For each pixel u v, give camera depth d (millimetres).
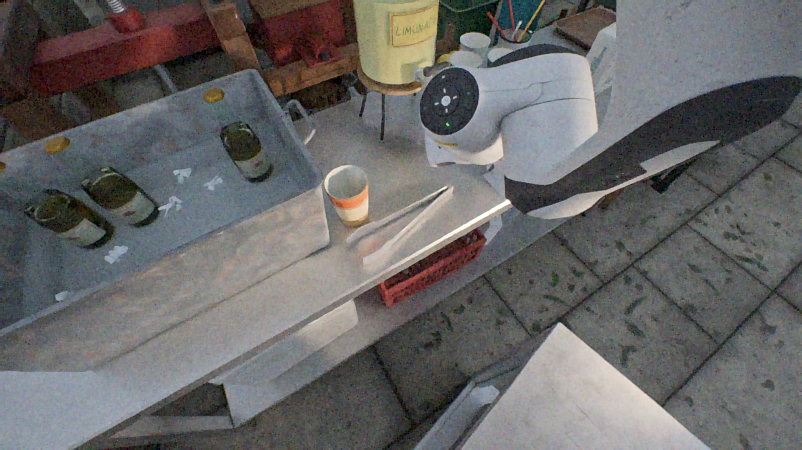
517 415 441
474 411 980
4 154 469
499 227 1178
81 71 707
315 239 543
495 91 303
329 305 536
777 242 1449
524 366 479
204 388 1159
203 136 610
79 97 888
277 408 1120
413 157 717
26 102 583
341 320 934
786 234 1471
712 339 1218
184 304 474
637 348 1207
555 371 471
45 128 627
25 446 424
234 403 960
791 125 1895
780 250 1425
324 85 1179
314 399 1134
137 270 356
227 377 749
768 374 1143
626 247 1452
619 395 452
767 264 1388
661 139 163
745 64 128
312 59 851
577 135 295
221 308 530
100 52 701
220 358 485
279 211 426
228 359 486
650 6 138
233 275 487
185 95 548
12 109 579
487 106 305
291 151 549
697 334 1230
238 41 701
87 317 377
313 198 446
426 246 589
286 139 544
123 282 365
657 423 431
